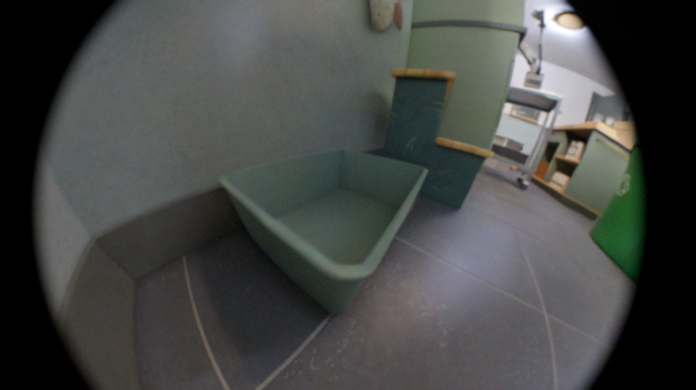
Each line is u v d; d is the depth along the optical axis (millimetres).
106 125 83
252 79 231
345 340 162
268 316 179
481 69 447
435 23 448
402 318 187
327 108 413
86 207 83
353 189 532
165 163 178
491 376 99
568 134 732
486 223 415
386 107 685
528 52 513
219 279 214
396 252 301
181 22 92
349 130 539
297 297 209
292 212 399
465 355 132
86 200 82
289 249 143
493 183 911
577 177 615
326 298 156
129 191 141
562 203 799
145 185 161
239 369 117
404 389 111
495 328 153
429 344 153
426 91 388
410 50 603
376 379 123
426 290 225
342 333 170
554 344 93
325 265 98
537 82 570
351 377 126
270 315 181
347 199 483
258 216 140
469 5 301
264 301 197
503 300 190
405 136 498
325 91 378
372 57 448
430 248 313
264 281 225
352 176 514
